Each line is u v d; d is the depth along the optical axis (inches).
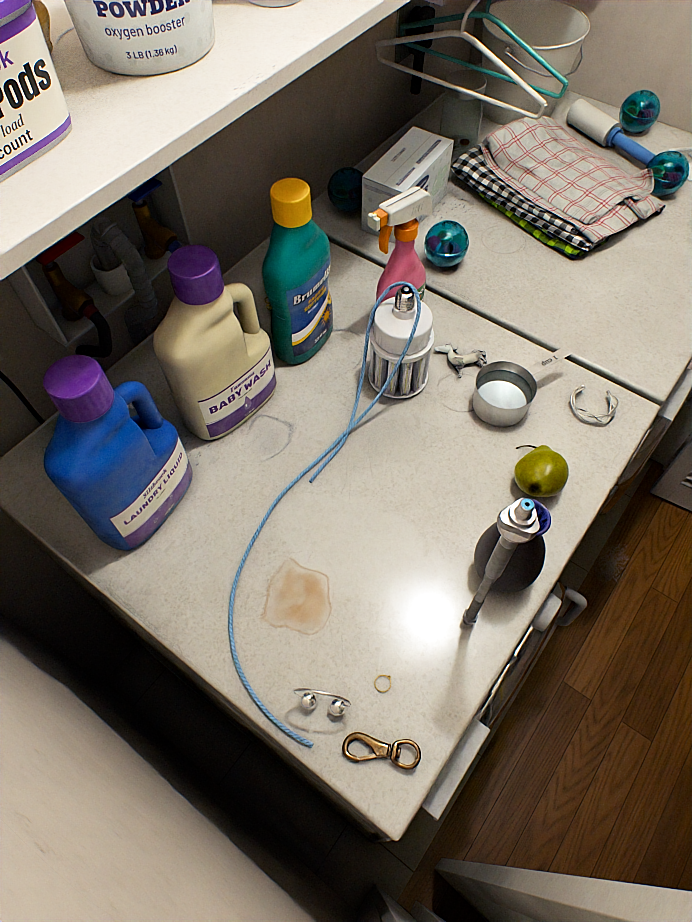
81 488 26.02
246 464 34.23
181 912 16.10
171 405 36.37
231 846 32.67
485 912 47.96
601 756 61.59
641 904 16.62
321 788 34.45
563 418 35.62
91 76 22.45
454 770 29.23
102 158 19.88
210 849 27.22
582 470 33.82
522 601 30.06
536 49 44.68
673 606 69.38
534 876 27.06
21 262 18.27
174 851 21.57
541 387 36.79
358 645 29.04
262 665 28.61
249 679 28.29
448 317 39.79
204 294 27.88
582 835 58.13
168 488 31.13
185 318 28.82
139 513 29.79
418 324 32.46
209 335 29.33
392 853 57.54
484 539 28.44
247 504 32.94
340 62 45.63
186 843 24.37
